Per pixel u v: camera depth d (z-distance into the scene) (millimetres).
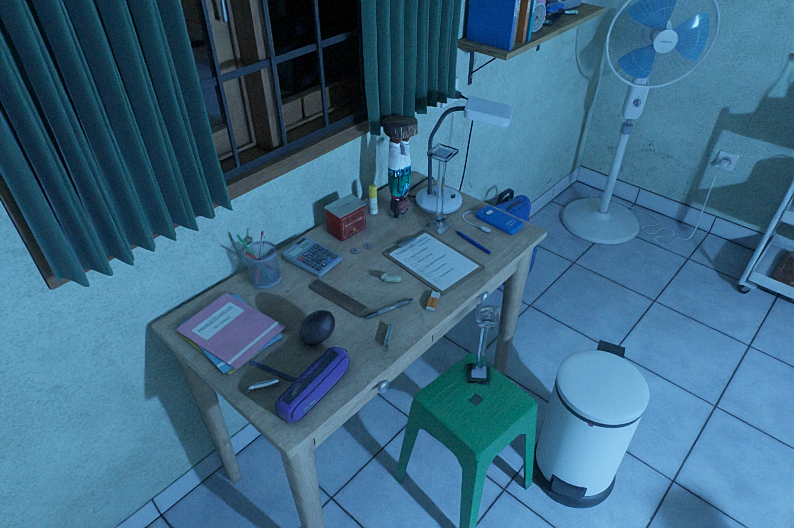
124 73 1036
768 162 2542
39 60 888
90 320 1273
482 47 1772
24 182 972
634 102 2476
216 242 1449
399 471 1820
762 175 2585
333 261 1544
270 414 1181
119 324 1337
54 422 1321
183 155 1186
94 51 966
